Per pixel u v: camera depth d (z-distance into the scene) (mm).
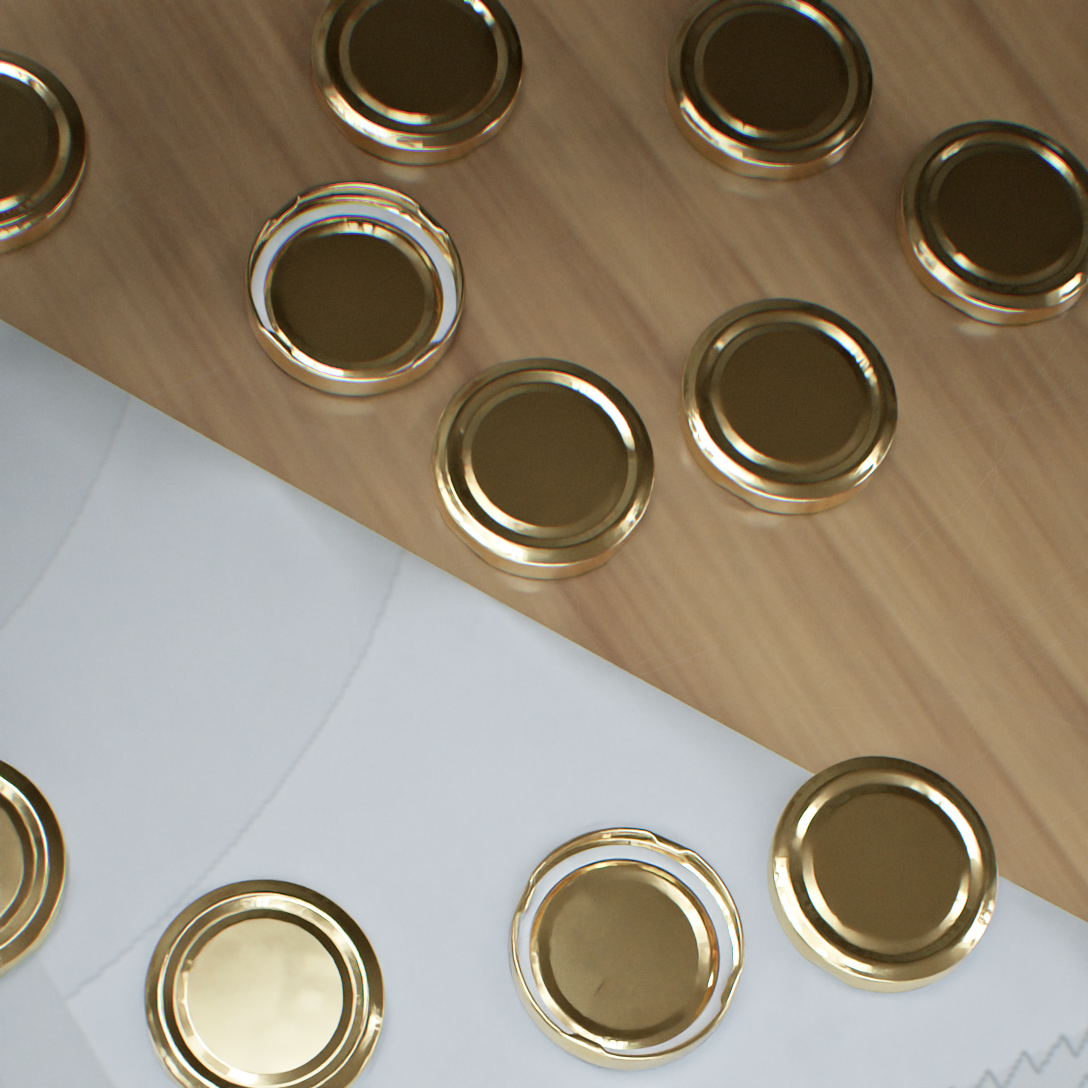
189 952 921
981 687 992
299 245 1008
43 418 978
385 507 984
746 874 961
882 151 1049
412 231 1014
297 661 964
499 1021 936
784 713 980
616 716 972
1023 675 995
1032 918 969
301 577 972
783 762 974
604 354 1011
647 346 1014
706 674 981
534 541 977
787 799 970
